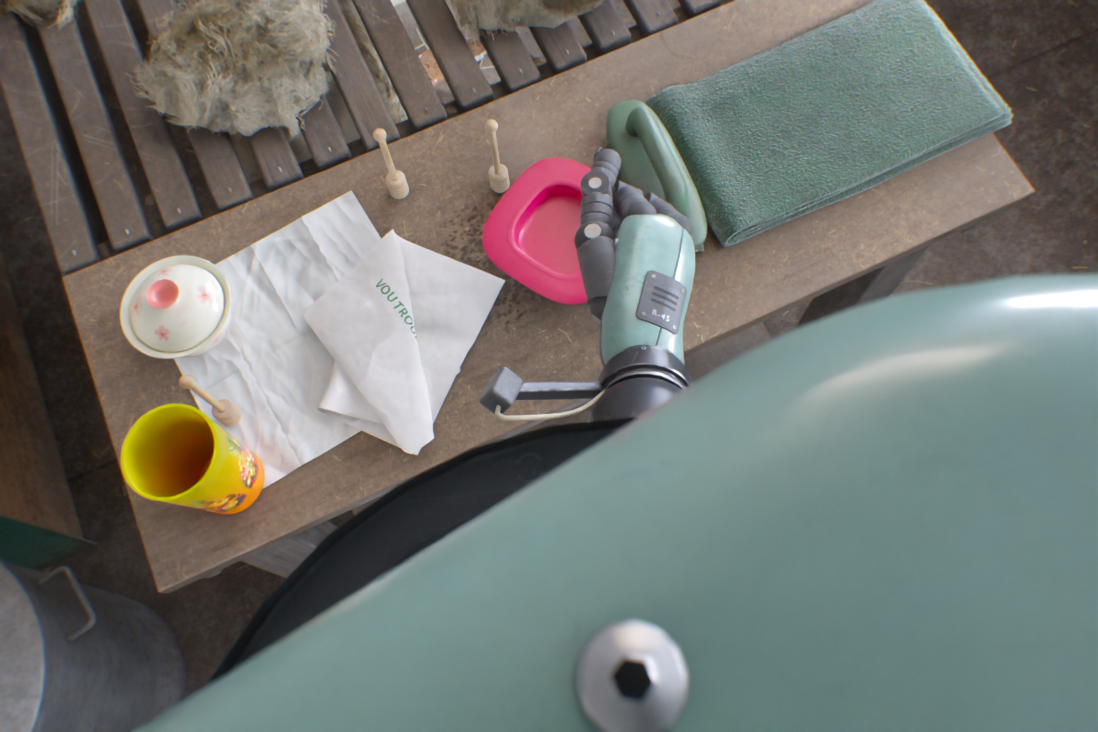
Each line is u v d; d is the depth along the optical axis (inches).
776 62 38.69
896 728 2.59
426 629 2.83
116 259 37.60
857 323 3.23
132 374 35.93
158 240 37.83
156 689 58.07
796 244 36.79
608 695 2.57
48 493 62.37
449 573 2.99
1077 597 2.69
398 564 5.92
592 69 39.85
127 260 37.57
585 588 2.78
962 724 2.59
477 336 35.96
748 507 2.83
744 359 3.41
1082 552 2.73
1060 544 2.74
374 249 36.44
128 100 40.12
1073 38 77.62
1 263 71.26
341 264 37.10
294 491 34.18
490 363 35.57
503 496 6.09
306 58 37.87
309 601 5.91
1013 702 2.60
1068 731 2.57
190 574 33.31
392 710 2.69
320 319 35.87
